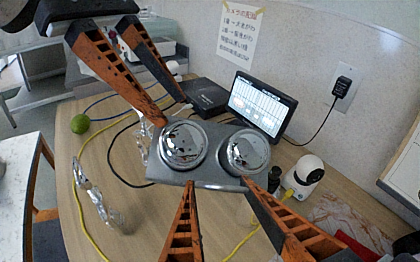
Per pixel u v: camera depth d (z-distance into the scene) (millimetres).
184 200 97
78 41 97
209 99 587
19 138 452
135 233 253
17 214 245
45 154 542
